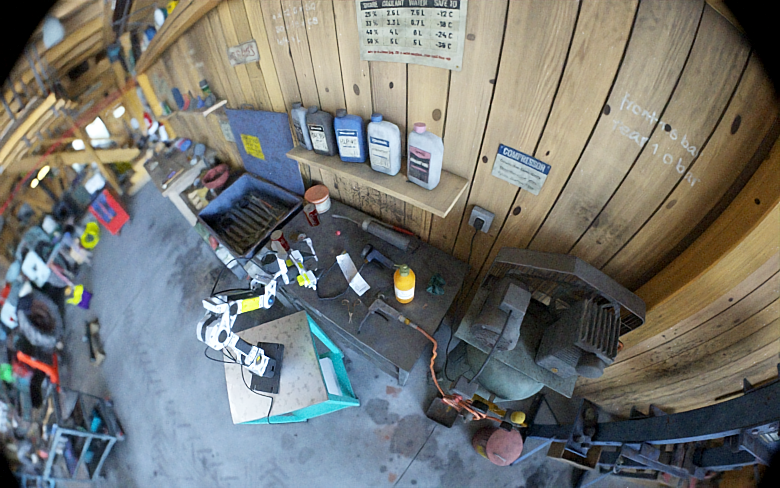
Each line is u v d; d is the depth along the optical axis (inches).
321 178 52.84
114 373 59.02
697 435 8.94
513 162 25.46
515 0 11.34
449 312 65.66
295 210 54.20
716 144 6.86
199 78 45.44
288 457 52.41
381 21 19.22
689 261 14.16
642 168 15.12
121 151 123.07
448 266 43.65
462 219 39.03
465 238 41.01
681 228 14.72
